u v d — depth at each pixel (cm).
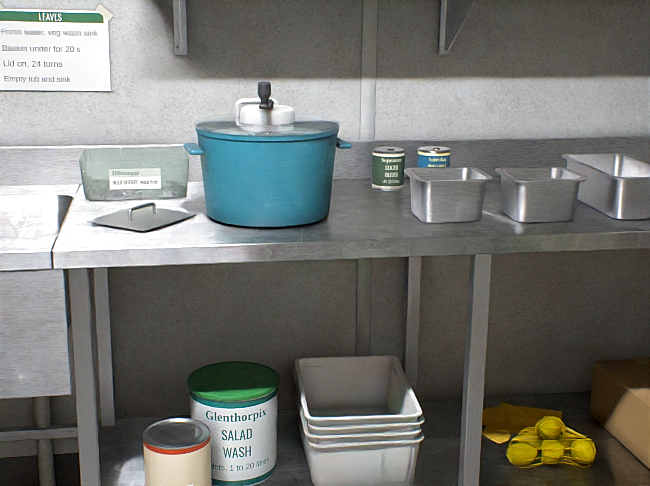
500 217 216.3
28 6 236.5
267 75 250.1
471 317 206.8
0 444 264.8
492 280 275.5
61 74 241.4
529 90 262.5
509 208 215.2
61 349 192.1
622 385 250.3
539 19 257.8
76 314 192.4
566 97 264.7
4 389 192.4
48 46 239.2
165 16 242.3
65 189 241.0
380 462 223.8
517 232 203.2
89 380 196.5
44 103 243.1
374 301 271.4
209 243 192.1
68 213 216.0
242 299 265.0
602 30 261.4
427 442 251.8
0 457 265.8
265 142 196.0
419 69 256.1
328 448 220.4
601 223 211.7
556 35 259.7
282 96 252.2
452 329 277.6
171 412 270.4
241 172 199.0
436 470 237.3
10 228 235.5
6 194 234.6
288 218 202.8
